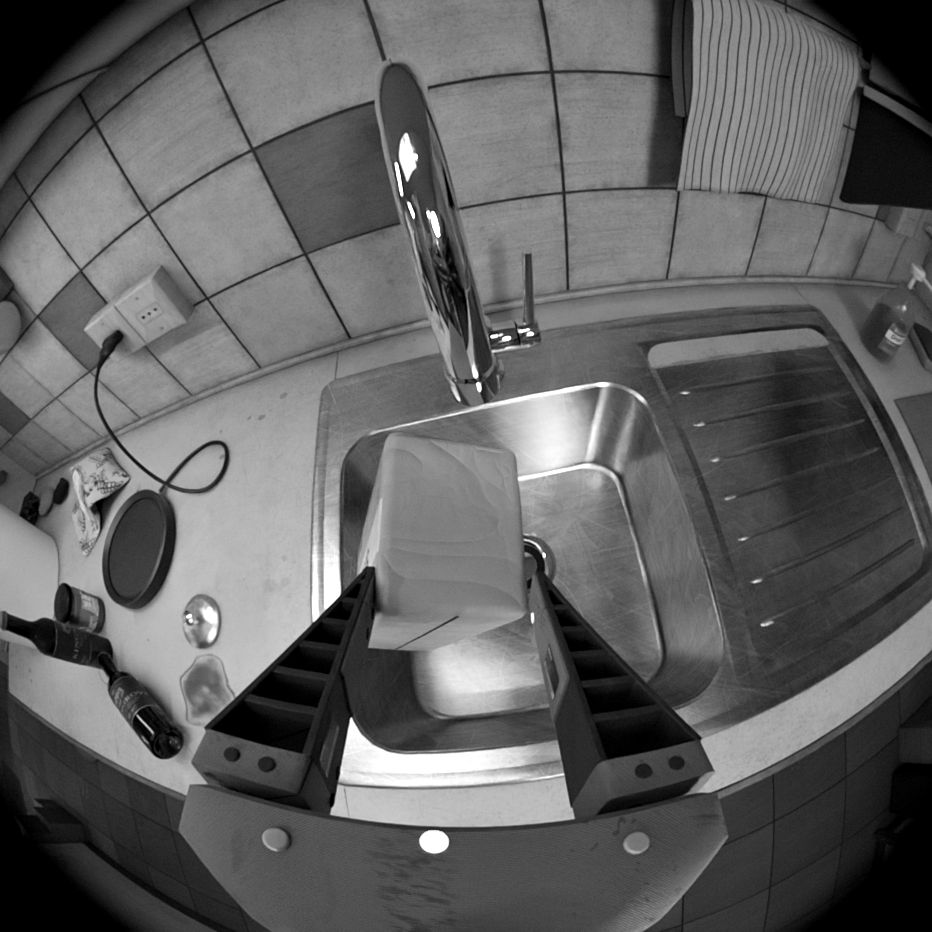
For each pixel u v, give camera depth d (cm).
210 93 20.4
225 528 44.3
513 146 32.7
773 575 30.8
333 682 10.3
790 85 16.3
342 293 47.1
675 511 38.4
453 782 27.5
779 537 32.4
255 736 9.2
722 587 31.3
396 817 26.5
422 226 12.6
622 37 20.3
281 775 6.8
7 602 32.2
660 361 44.4
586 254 45.8
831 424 36.3
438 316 15.4
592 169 35.2
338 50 20.7
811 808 59.5
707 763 7.1
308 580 39.4
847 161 25.6
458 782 27.4
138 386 51.7
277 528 43.0
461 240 13.3
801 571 30.2
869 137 18.6
